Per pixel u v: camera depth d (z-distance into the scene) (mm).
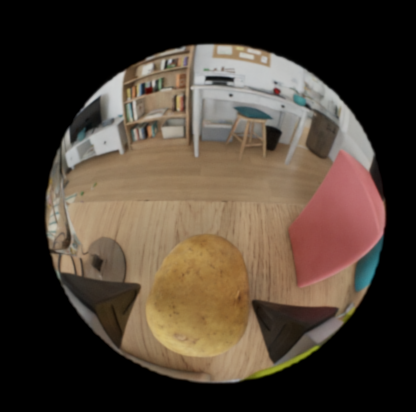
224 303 70
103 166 1355
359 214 59
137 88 874
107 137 1160
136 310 111
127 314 52
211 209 185
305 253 130
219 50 607
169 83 1039
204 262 85
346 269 141
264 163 1451
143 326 102
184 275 80
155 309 66
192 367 75
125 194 1133
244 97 900
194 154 1451
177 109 1252
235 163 1406
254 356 87
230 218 180
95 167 1355
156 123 1463
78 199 1073
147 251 150
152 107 1290
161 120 1475
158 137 1497
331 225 94
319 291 129
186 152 1467
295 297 128
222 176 1293
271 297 130
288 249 161
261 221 180
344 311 95
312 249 119
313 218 121
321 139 1491
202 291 72
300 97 766
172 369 65
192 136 1667
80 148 1178
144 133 1412
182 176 1267
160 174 1273
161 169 1310
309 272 117
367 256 109
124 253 145
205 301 68
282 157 1564
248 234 170
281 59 541
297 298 128
